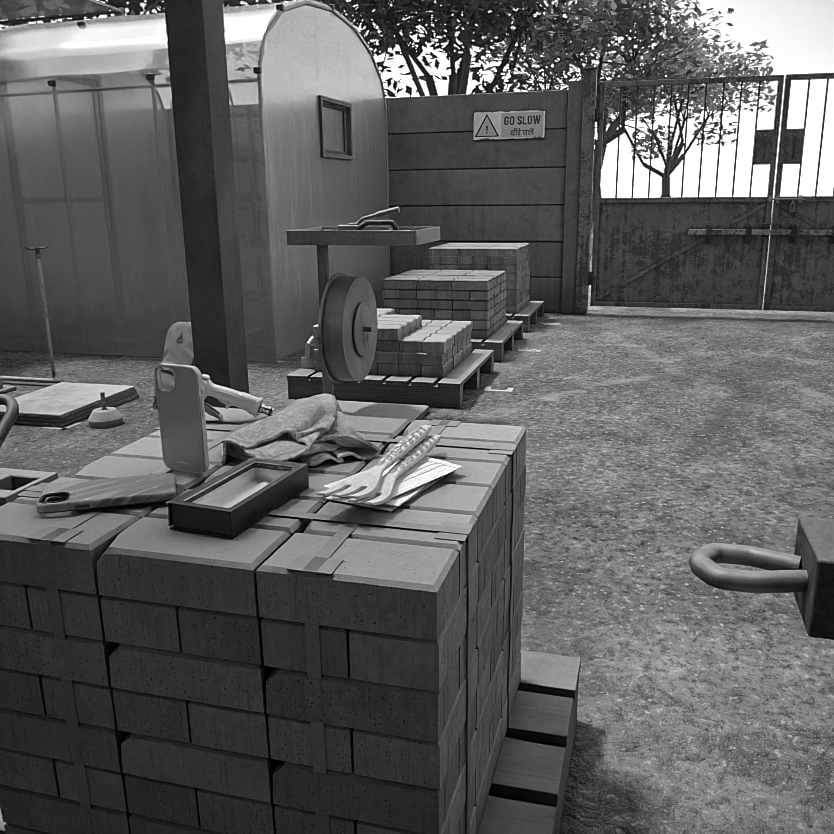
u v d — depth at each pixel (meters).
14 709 1.015
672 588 2.121
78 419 3.801
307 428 1.191
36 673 0.986
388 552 0.887
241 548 0.901
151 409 3.991
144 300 5.230
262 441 1.170
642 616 1.982
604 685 1.706
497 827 1.140
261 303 5.012
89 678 0.964
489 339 5.071
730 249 6.530
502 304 5.573
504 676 1.297
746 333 5.916
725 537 2.429
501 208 6.936
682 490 2.817
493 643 1.169
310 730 0.897
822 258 6.367
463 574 0.928
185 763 0.958
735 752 1.494
